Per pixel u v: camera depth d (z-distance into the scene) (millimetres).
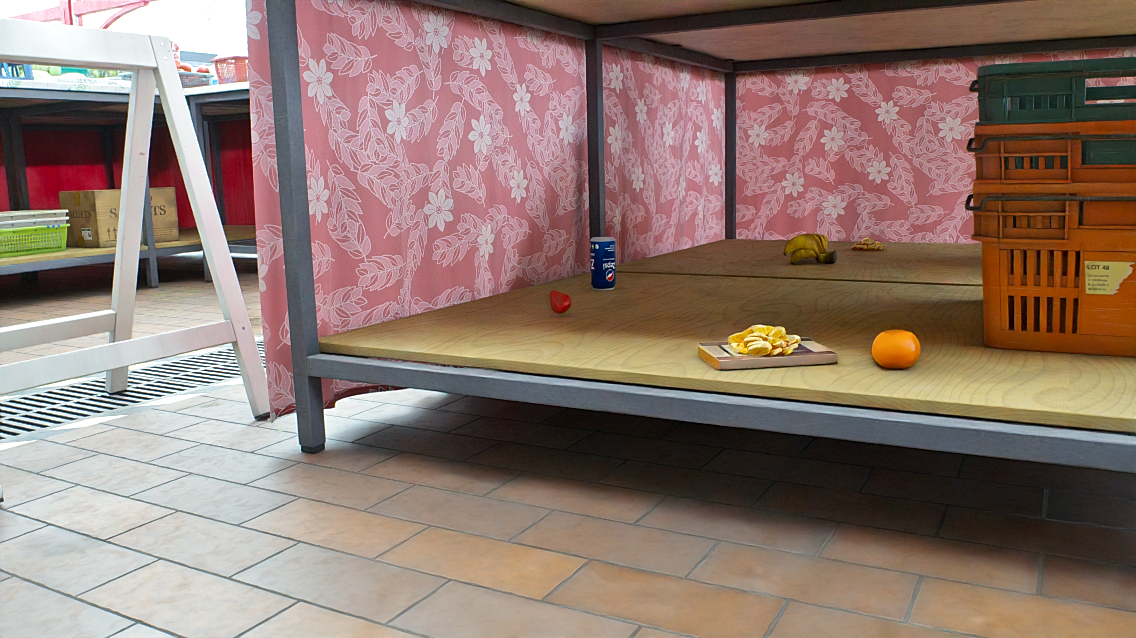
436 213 1950
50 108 4161
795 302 1860
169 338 1655
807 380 1197
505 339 1542
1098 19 2410
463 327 1670
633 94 2739
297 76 1480
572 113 2412
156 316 3173
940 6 1974
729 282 2198
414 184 1877
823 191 3325
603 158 2461
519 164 2210
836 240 3330
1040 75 1235
